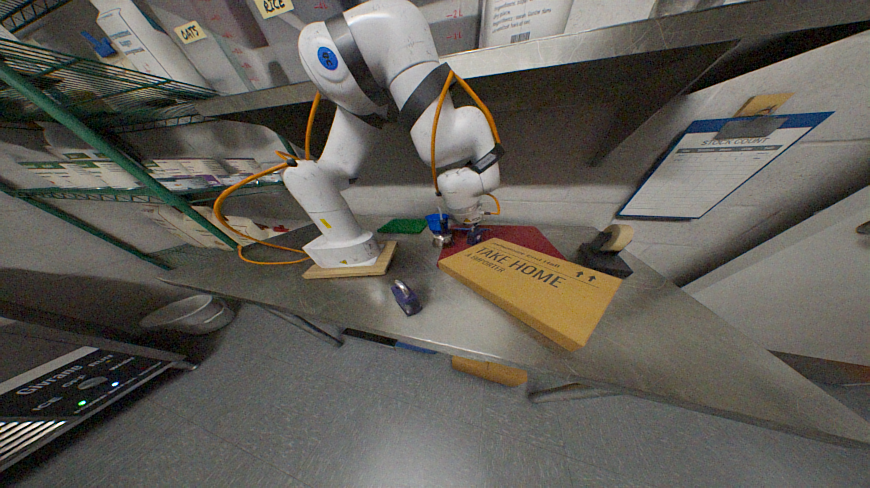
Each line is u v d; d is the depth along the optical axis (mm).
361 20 172
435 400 741
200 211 875
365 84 206
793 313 542
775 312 555
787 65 333
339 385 801
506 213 703
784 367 203
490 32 273
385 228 654
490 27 270
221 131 739
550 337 240
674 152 440
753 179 460
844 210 356
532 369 225
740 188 479
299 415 708
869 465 559
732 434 629
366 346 970
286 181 274
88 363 610
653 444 612
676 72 292
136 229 1000
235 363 904
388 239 579
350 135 326
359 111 255
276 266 440
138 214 997
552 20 249
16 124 716
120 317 1001
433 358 901
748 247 583
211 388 804
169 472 583
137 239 1008
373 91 217
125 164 383
